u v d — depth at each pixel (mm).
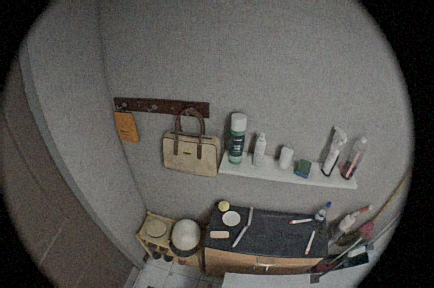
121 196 1198
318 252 825
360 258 1244
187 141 875
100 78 854
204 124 870
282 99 732
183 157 905
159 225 1364
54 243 585
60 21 477
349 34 470
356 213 817
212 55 706
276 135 837
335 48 531
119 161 1149
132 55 783
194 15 619
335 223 1051
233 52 677
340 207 987
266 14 549
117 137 1099
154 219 1406
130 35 723
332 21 471
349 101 628
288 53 615
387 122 589
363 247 458
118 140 1114
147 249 1521
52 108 589
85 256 798
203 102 835
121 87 905
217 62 718
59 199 662
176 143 887
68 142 713
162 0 599
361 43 466
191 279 1458
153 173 1236
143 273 1476
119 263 1154
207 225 1462
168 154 935
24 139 461
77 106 738
